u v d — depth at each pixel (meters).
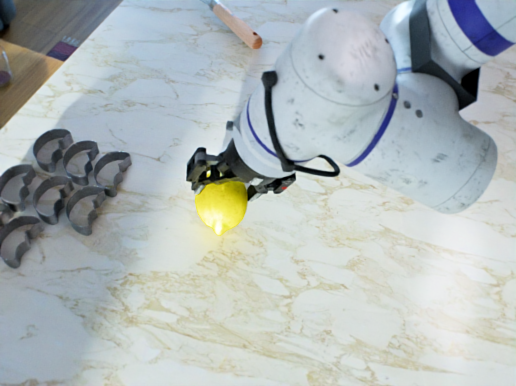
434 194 0.567
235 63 1.021
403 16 0.649
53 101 0.931
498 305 0.774
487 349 0.734
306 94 0.491
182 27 1.068
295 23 1.103
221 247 0.793
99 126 0.907
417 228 0.838
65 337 0.699
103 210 0.813
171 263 0.772
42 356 0.683
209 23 1.082
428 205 0.593
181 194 0.841
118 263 0.765
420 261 0.805
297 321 0.736
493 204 0.877
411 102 0.539
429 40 0.581
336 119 0.506
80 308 0.723
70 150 0.853
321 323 0.737
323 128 0.522
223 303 0.743
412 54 0.595
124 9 1.086
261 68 1.018
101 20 2.435
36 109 0.917
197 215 0.821
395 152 0.537
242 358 0.702
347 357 0.713
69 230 0.789
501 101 1.017
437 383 0.703
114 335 0.706
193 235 0.801
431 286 0.783
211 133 0.917
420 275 0.792
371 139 0.530
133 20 1.069
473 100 0.598
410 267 0.798
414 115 0.535
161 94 0.960
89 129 0.901
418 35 0.600
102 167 0.857
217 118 0.937
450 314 0.760
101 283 0.746
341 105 0.484
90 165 0.845
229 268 0.774
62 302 0.726
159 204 0.827
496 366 0.722
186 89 0.972
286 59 0.503
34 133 0.887
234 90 0.979
